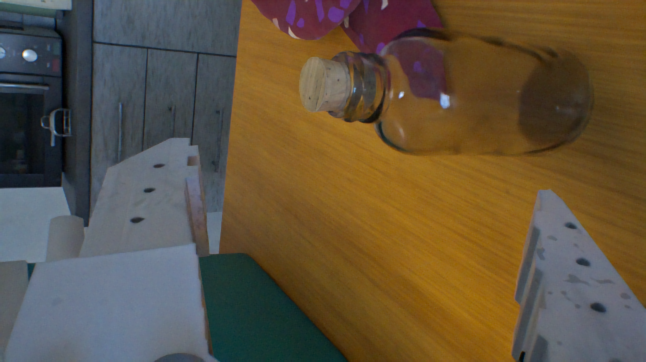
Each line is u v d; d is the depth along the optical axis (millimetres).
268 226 418
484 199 229
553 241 82
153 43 1502
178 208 87
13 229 2028
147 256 60
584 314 68
